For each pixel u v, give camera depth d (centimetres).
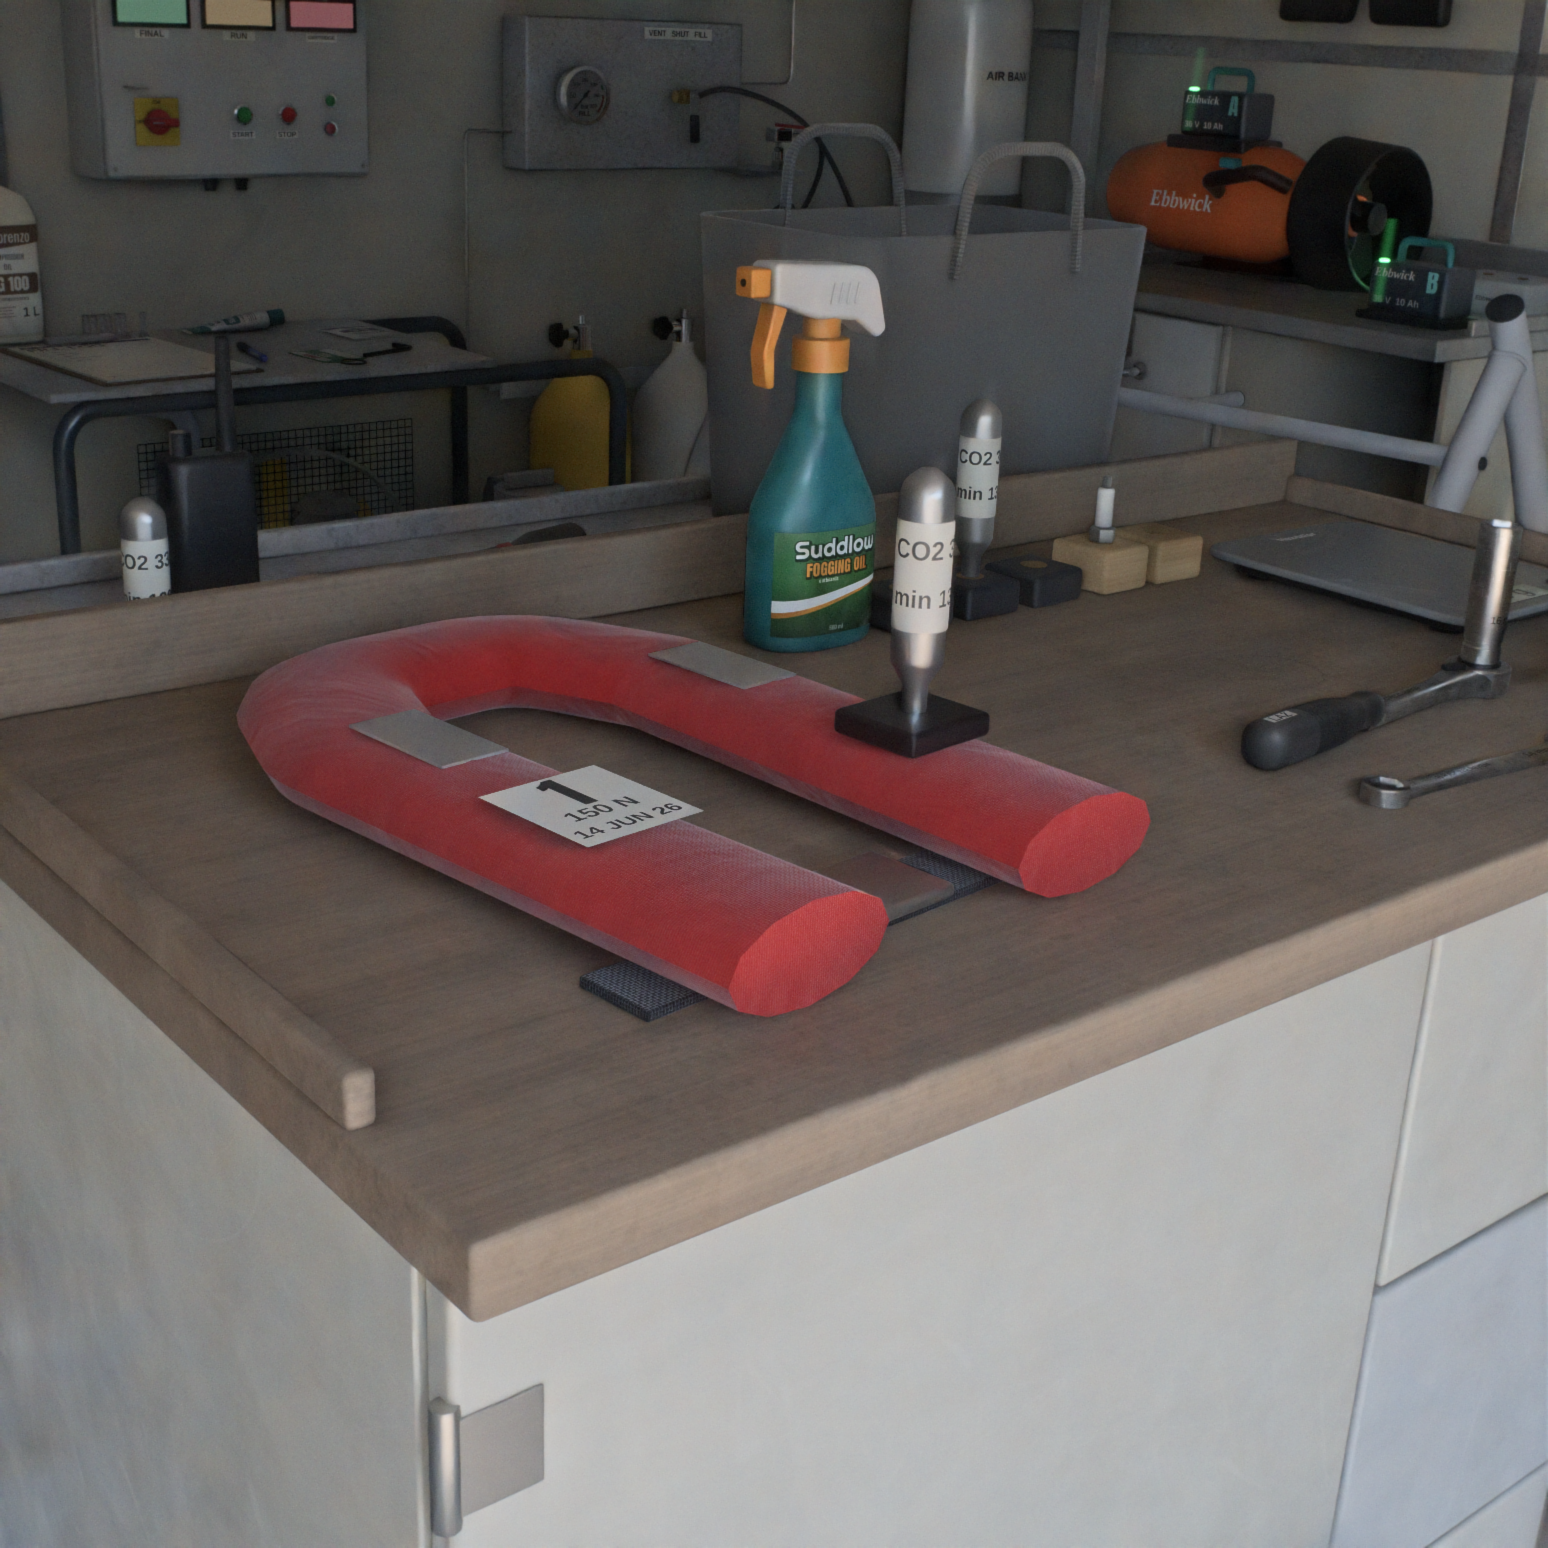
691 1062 73.4
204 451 127.1
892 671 118.5
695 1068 73.0
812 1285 76.4
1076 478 150.0
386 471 343.0
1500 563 116.3
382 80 321.8
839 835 94.3
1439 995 100.1
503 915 84.5
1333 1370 104.8
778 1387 76.9
